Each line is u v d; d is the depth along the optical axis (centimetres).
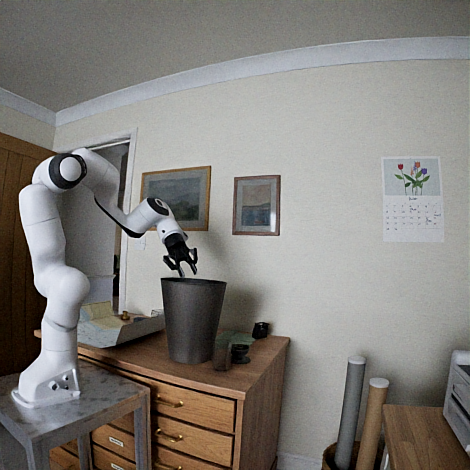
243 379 90.4
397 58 131.7
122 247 192.0
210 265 167.4
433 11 101.4
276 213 152.8
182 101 184.5
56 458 115.1
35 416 62.1
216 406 85.0
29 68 160.9
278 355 120.0
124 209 193.9
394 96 133.0
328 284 141.3
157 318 129.1
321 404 136.6
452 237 118.8
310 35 135.0
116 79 183.6
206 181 170.6
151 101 195.2
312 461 133.2
